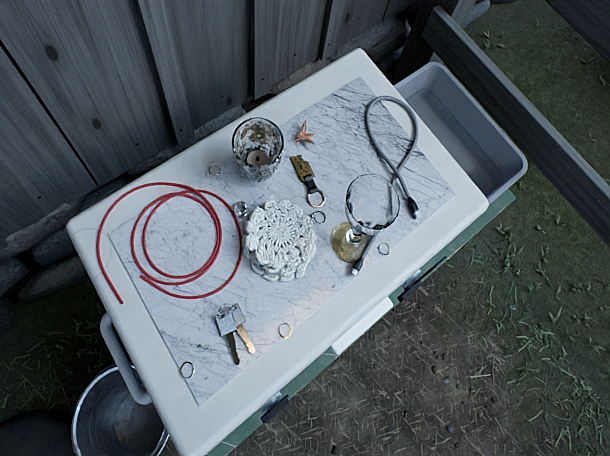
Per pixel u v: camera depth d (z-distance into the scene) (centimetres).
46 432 114.1
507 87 119.9
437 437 129.0
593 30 94.3
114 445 114.9
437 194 71.5
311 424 126.5
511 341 142.5
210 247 63.8
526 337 143.2
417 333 140.0
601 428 135.4
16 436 112.9
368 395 131.2
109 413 117.1
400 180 70.4
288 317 61.3
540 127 116.7
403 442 127.4
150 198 65.9
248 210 66.7
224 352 58.6
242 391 57.3
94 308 131.1
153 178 67.2
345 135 73.8
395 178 70.9
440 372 136.2
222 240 64.4
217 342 59.0
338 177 70.6
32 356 124.8
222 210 66.2
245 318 60.4
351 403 129.8
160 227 64.1
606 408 137.9
